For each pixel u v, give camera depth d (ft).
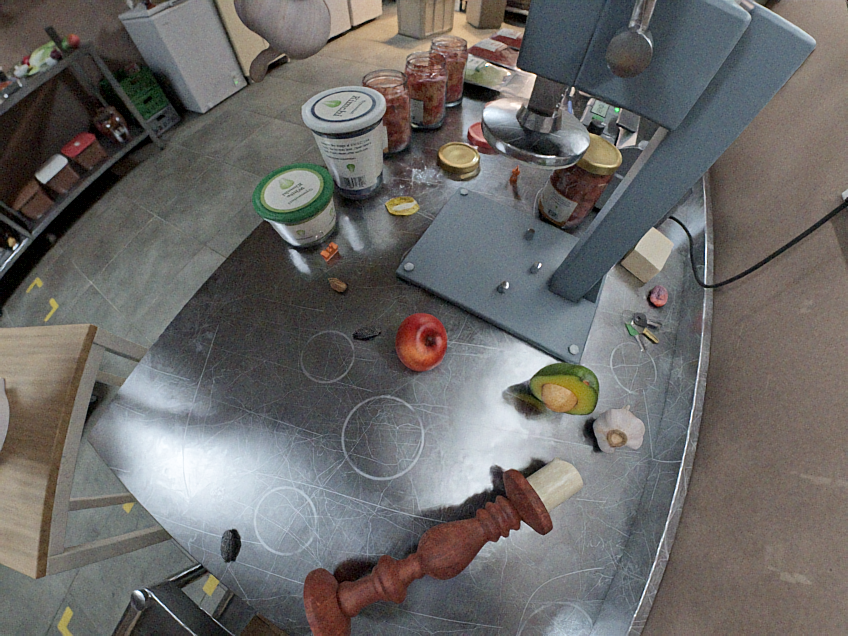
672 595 0.704
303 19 0.351
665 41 0.395
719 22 0.321
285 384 1.110
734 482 0.732
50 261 4.664
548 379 0.929
